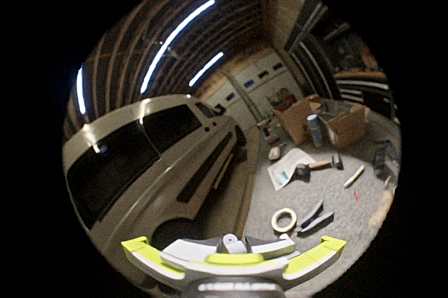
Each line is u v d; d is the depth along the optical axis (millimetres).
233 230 1066
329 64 745
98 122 419
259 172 679
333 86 1037
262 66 3734
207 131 2251
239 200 1577
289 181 444
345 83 635
